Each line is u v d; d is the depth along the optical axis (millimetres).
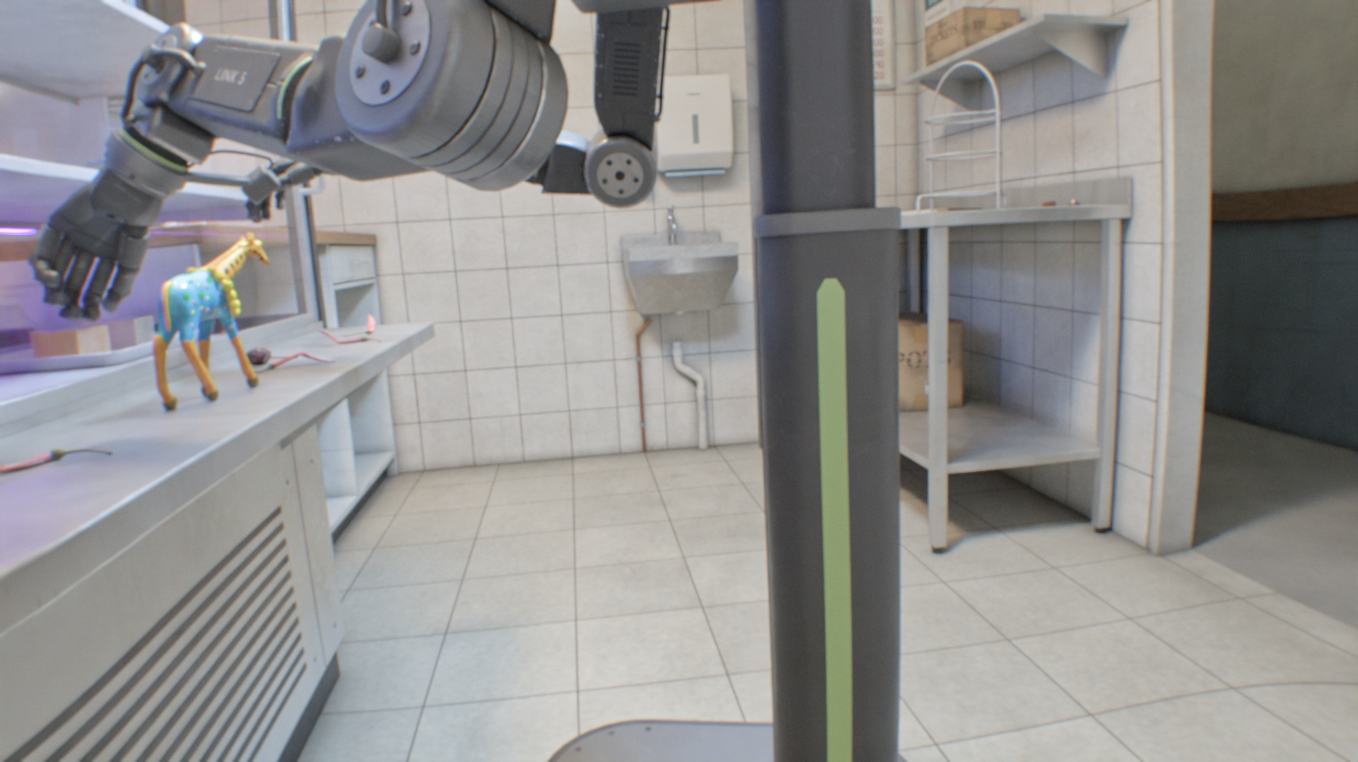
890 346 595
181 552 997
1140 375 2005
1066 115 2222
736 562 2116
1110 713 1336
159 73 536
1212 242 3243
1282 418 2939
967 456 2125
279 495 1364
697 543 2262
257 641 1210
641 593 1963
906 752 1298
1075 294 2263
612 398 3242
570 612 1884
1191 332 1876
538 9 412
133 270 612
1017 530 2220
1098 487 2126
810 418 602
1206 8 1754
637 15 897
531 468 3136
